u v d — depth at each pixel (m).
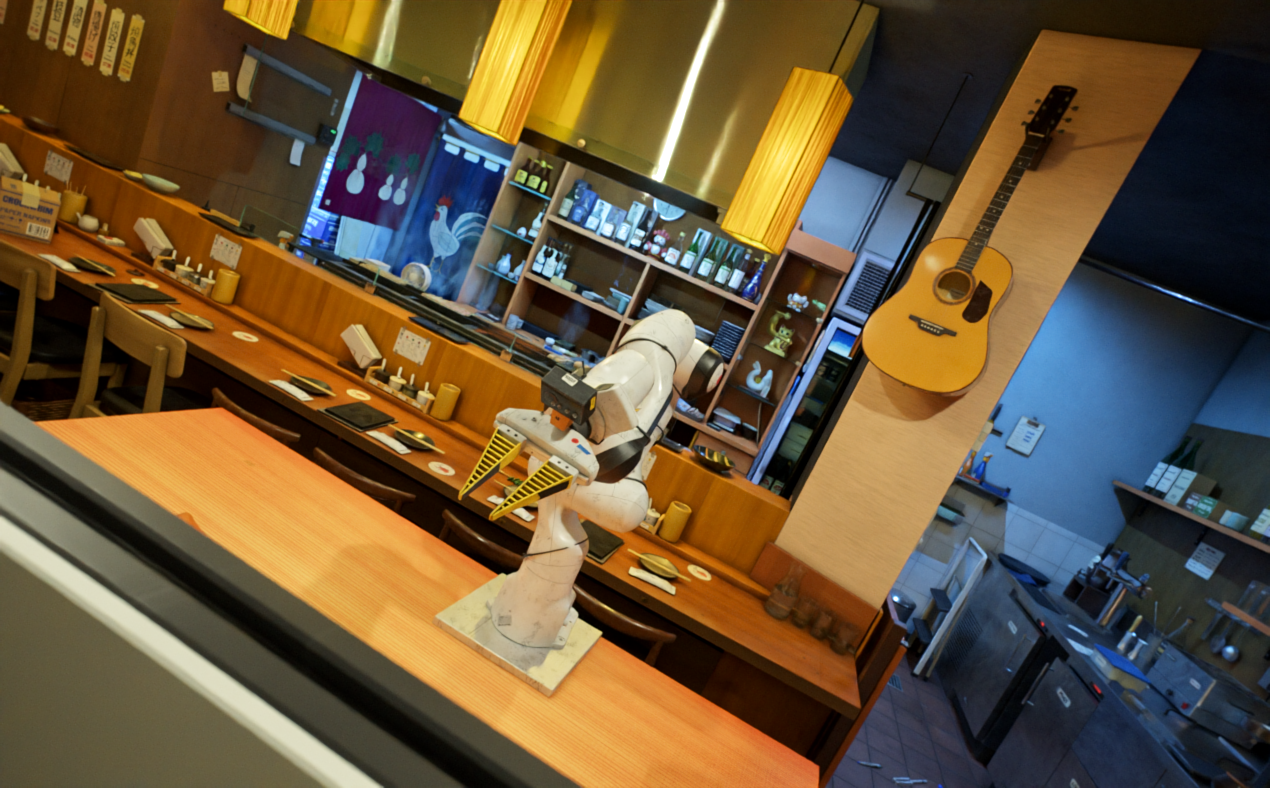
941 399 2.240
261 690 0.131
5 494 0.153
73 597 0.134
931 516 2.235
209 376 2.798
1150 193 2.967
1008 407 4.411
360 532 1.464
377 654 0.154
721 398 4.858
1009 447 4.431
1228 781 2.064
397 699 0.144
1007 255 2.160
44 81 3.420
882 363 2.183
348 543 1.404
